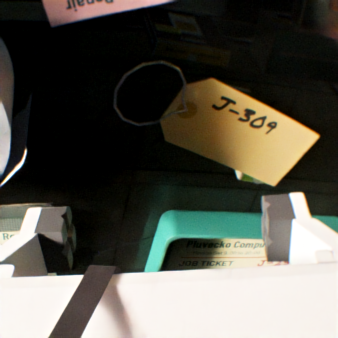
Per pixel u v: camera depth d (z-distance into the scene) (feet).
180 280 0.473
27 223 0.626
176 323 0.436
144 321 0.443
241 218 1.099
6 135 0.748
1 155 0.775
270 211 0.577
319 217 1.132
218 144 0.973
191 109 0.910
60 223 0.618
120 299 0.466
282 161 1.012
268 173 1.034
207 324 0.429
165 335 0.428
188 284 0.467
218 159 1.001
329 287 0.434
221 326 0.425
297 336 0.402
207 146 0.975
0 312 0.476
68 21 0.773
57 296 0.481
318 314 0.415
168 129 0.941
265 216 0.603
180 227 1.063
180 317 0.440
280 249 0.586
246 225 1.088
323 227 0.538
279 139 0.970
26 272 0.611
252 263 1.218
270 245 0.585
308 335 0.401
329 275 0.445
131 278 0.487
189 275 0.478
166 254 1.192
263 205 0.603
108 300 0.468
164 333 0.430
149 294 0.465
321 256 0.501
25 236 0.607
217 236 1.061
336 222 1.129
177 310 0.446
